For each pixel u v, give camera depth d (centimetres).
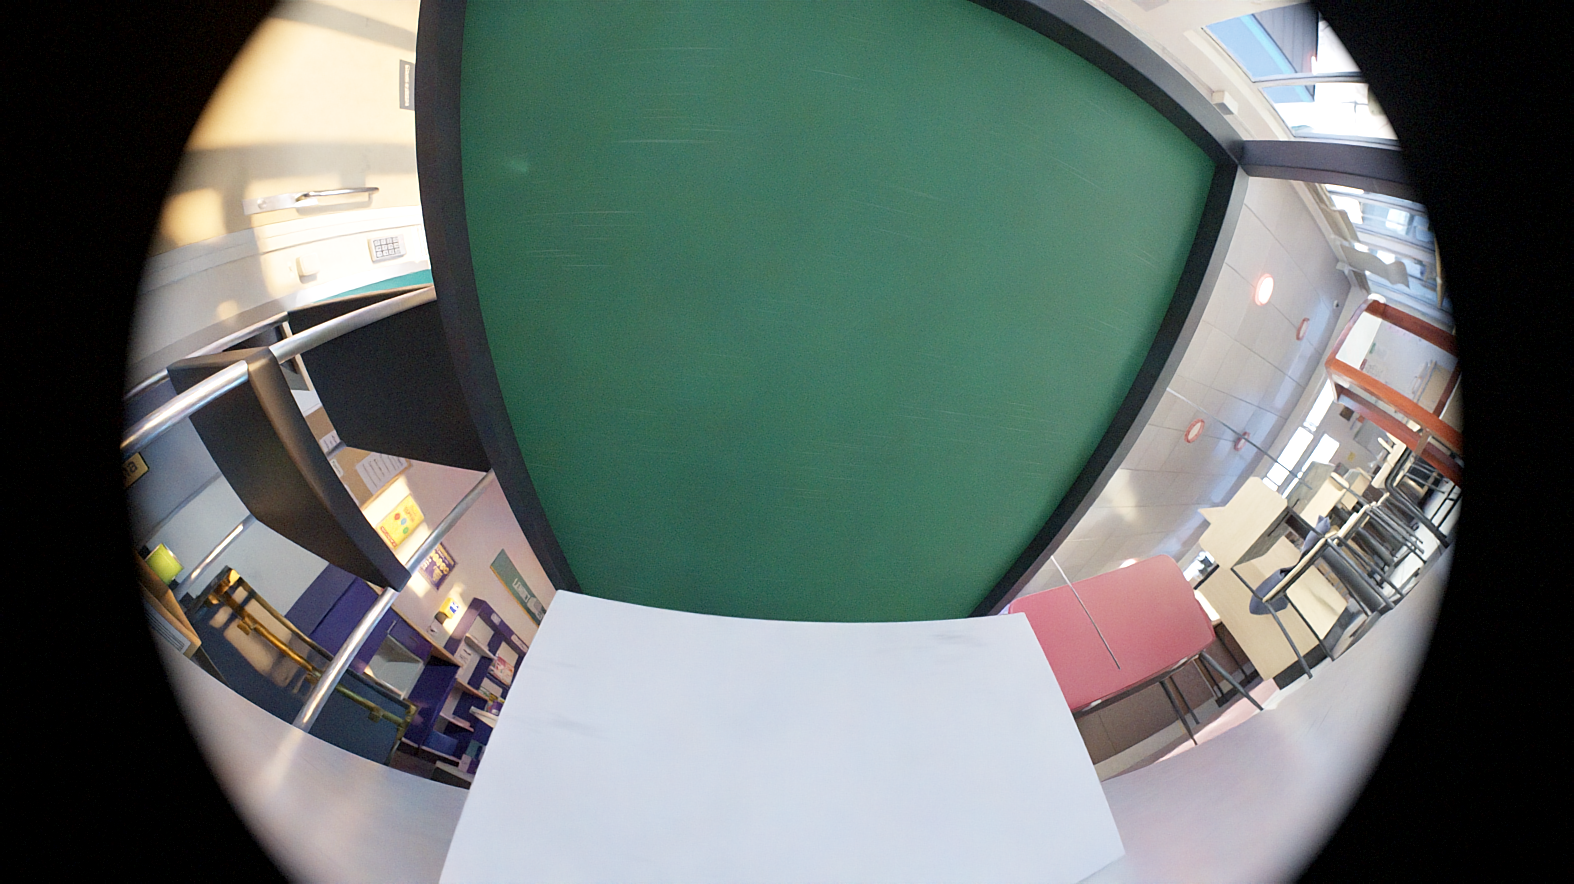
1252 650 91.9
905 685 19.0
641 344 45.2
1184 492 327.2
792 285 41.6
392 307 32.8
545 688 15.1
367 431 56.1
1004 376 48.6
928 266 40.0
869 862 10.3
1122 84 23.5
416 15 38.9
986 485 61.2
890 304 42.9
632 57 25.3
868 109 29.9
